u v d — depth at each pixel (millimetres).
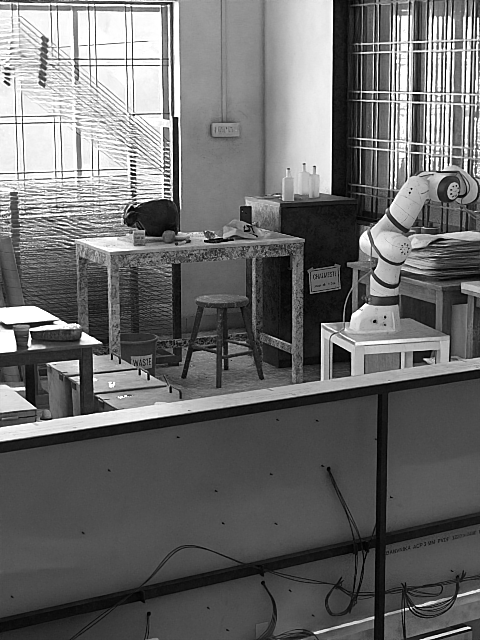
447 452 3642
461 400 3638
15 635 3058
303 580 3459
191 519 3253
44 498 3040
